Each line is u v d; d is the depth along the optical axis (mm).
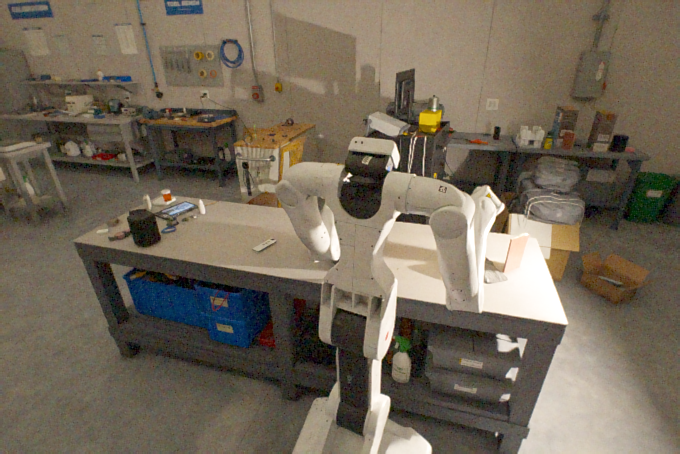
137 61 5303
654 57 3640
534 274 1649
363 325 1050
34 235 3892
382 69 4422
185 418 1971
